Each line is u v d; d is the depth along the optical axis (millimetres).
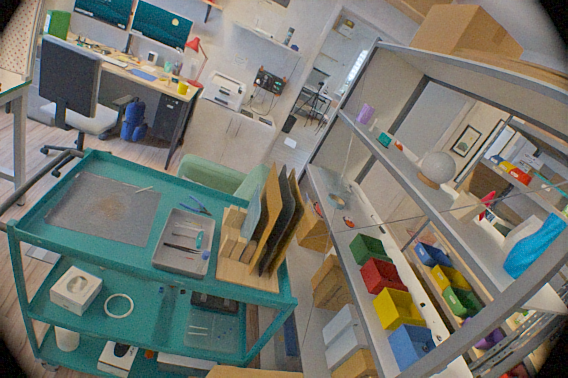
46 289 832
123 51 2569
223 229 947
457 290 2128
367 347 995
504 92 822
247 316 1705
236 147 2774
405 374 622
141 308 953
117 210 807
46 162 1940
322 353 1113
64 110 1635
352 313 1089
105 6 2243
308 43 2739
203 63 2635
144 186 954
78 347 989
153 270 703
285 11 2565
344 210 1393
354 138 1679
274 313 1669
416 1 2352
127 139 2677
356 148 1715
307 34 2693
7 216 1435
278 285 859
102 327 833
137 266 689
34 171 1812
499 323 494
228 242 813
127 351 1028
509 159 2462
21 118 1267
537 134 1746
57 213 692
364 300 887
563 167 1962
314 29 2673
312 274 1503
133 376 1008
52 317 774
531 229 665
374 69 1473
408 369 620
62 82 1558
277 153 4279
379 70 1477
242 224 977
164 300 1022
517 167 2117
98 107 2049
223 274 788
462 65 784
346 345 1018
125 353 1019
